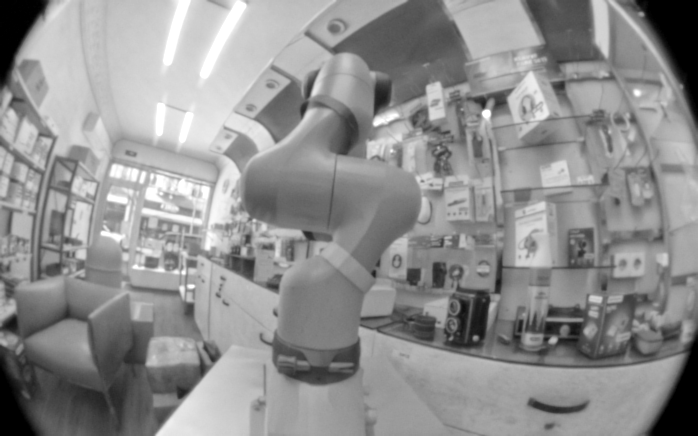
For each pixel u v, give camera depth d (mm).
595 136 423
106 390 467
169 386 862
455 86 868
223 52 1593
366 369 424
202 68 1764
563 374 216
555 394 211
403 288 962
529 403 242
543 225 489
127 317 977
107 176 2859
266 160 252
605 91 338
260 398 225
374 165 266
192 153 4049
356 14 841
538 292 347
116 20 652
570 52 380
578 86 446
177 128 2985
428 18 773
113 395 628
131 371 981
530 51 536
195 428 161
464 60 837
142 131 2889
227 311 1464
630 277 289
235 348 436
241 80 2059
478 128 677
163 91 1995
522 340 354
